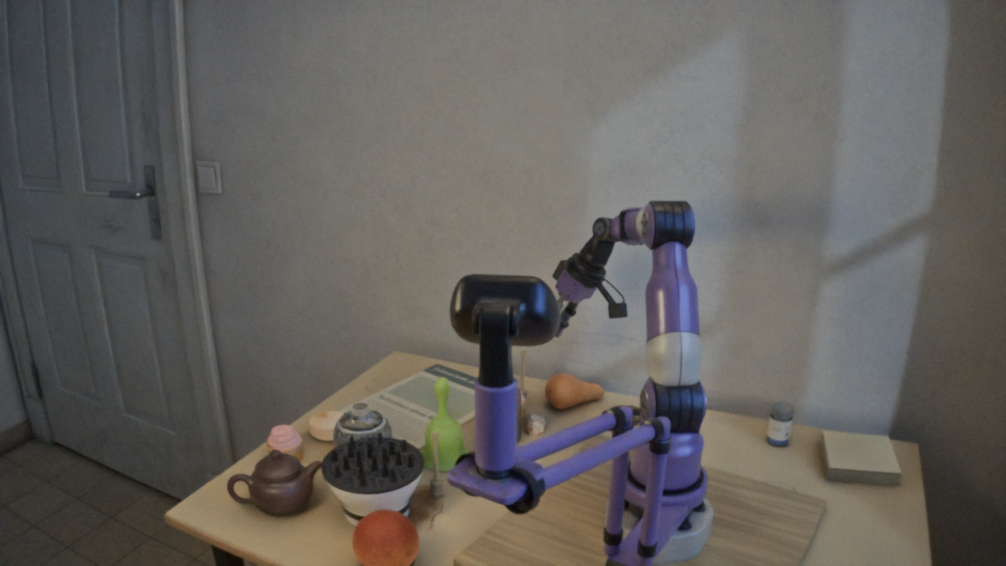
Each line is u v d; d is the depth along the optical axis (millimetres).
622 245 1410
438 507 1111
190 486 2266
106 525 2164
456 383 1502
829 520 1038
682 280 927
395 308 1682
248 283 1859
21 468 2431
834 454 1168
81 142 2026
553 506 1087
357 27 1504
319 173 1658
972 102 1056
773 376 1357
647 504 795
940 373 1211
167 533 2153
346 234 1678
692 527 955
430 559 994
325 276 1741
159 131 1844
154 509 2268
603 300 1462
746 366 1375
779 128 1218
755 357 1362
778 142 1226
